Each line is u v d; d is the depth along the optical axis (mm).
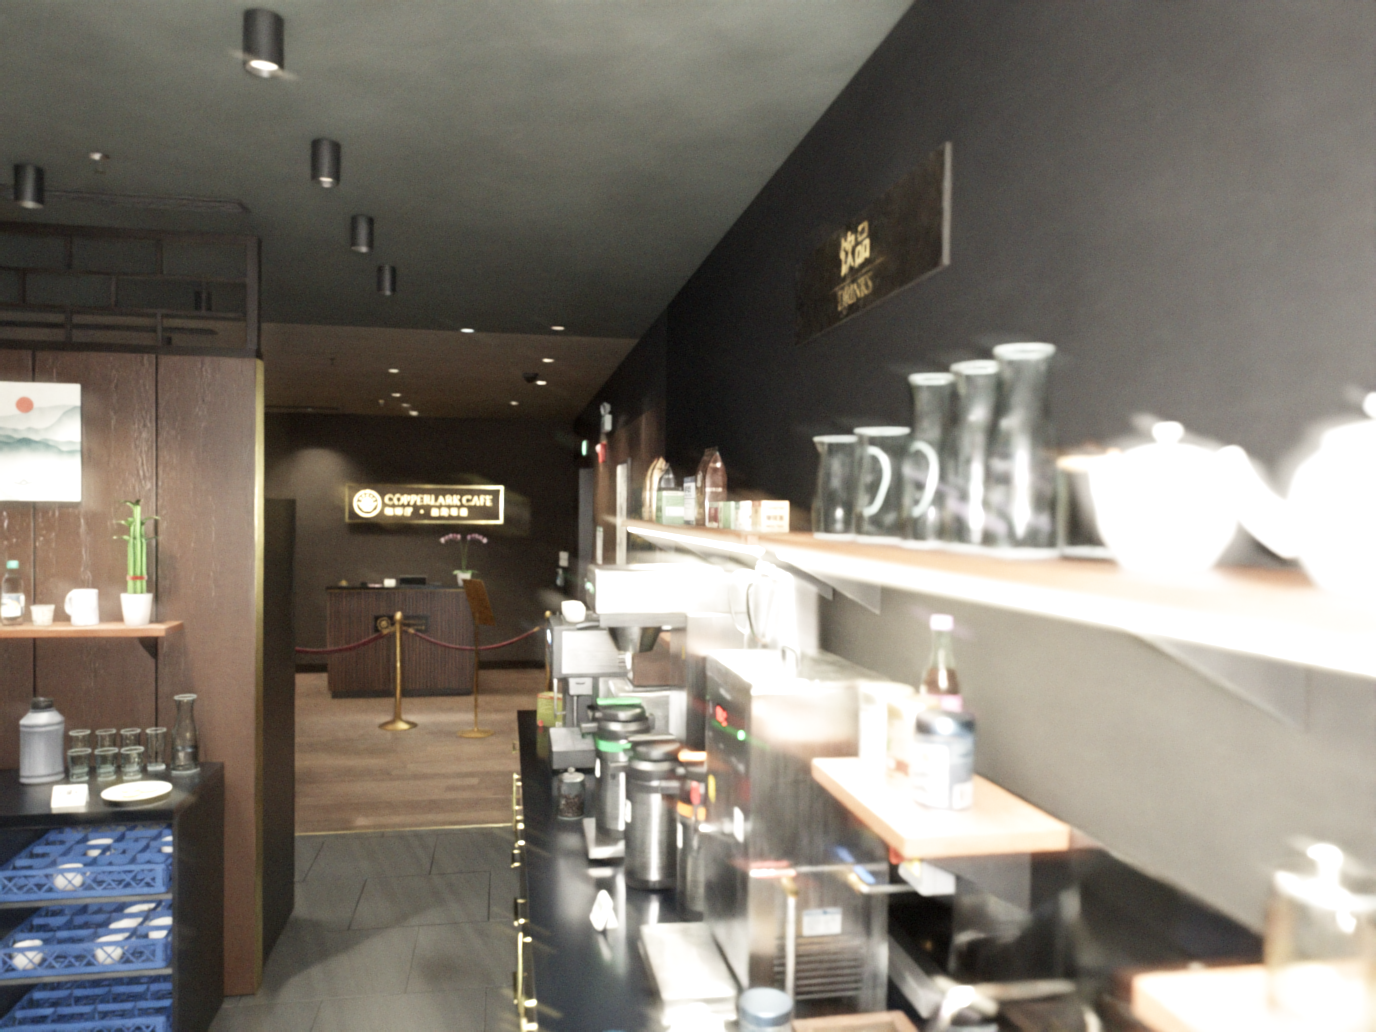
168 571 3548
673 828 2414
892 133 1994
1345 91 917
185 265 4061
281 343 5999
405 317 5126
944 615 1742
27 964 2998
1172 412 1151
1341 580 718
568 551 11083
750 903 1743
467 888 4679
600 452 7572
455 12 1956
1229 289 1062
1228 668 936
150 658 3544
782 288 2778
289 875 4241
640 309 4849
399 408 9915
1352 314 908
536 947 2088
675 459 4494
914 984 1742
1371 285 888
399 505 10684
